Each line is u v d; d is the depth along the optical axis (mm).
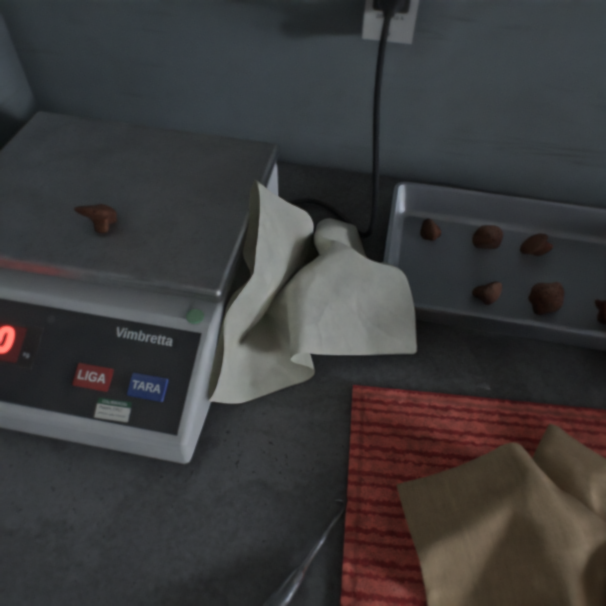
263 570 433
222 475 482
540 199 744
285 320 574
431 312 574
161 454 469
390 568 433
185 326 480
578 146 685
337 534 452
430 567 409
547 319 606
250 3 628
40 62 739
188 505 464
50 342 482
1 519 452
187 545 443
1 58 710
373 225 631
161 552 439
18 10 688
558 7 572
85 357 476
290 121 736
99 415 462
